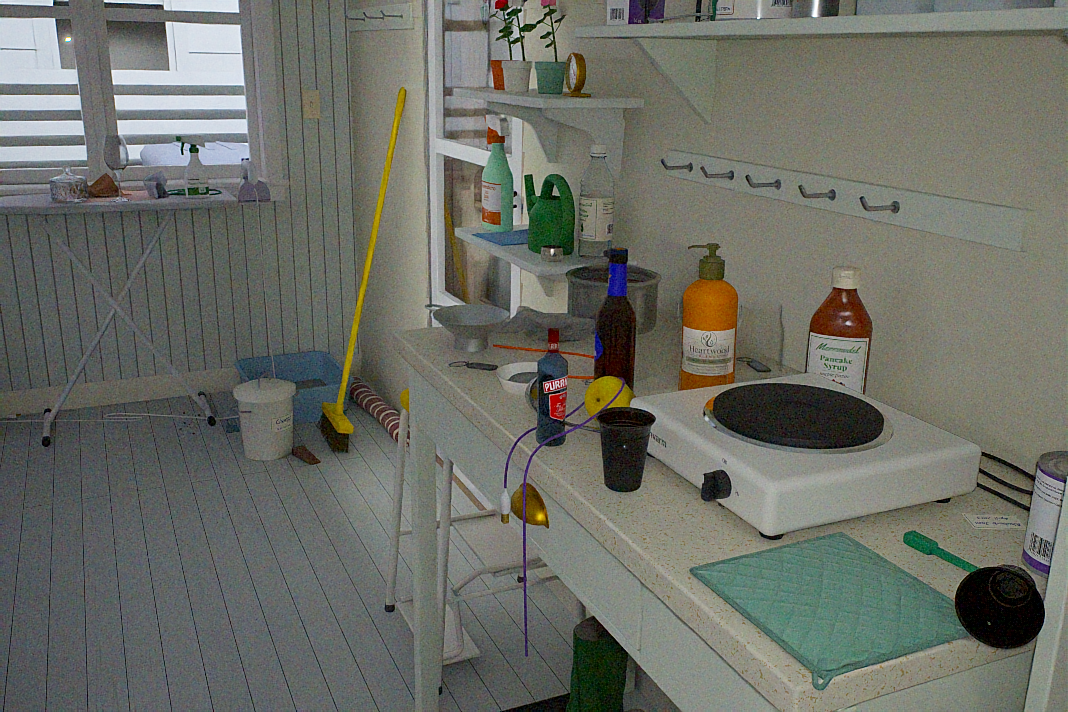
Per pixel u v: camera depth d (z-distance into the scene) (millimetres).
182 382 3836
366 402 3942
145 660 2345
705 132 1803
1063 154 1148
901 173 1381
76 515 3060
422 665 2000
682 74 1725
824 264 1542
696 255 1872
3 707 2175
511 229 2367
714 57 1741
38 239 3739
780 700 828
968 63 1254
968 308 1297
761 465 1056
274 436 3466
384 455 3547
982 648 893
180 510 3102
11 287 3747
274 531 2977
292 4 3876
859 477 1055
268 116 3945
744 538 1056
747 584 947
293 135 4014
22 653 2367
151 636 2440
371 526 3017
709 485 1071
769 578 957
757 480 1031
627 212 2085
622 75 2050
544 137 2343
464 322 1748
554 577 2301
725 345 1439
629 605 1121
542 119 2328
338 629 2480
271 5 3834
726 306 1422
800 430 1124
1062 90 1146
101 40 3726
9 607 2558
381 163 3763
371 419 3890
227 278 4063
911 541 1039
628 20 1703
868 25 1142
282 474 3375
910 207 1352
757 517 1034
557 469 1223
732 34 1377
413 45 3257
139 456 3505
